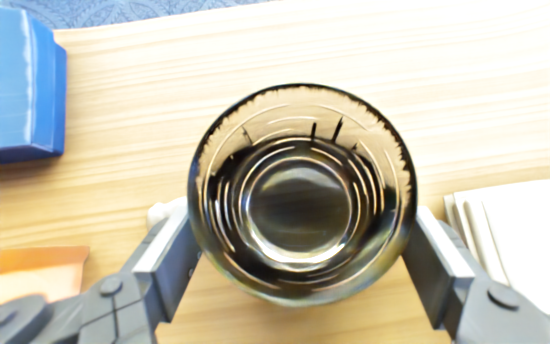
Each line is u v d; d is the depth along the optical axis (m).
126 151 0.201
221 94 0.211
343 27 0.224
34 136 0.177
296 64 0.216
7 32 0.193
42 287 0.150
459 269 0.076
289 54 0.219
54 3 1.329
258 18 0.229
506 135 0.195
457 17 0.223
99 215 0.189
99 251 0.183
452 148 0.194
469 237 0.154
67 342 0.066
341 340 0.165
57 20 1.305
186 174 0.195
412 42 0.218
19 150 0.177
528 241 0.147
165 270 0.084
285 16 0.228
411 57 0.215
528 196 0.154
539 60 0.210
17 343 0.064
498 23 0.221
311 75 0.213
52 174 0.198
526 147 0.193
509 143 0.194
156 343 0.077
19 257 0.140
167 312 0.084
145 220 0.187
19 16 0.196
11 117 0.177
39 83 0.189
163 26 0.230
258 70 0.216
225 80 0.214
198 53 0.221
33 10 1.317
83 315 0.064
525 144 0.193
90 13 1.314
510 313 0.063
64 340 0.066
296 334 0.166
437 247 0.084
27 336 0.065
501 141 0.194
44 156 0.197
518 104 0.202
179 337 0.168
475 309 0.063
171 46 0.224
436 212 0.183
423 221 0.096
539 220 0.150
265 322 0.169
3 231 0.189
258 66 0.216
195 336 0.168
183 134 0.203
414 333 0.164
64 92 0.213
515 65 0.210
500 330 0.060
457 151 0.193
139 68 0.219
